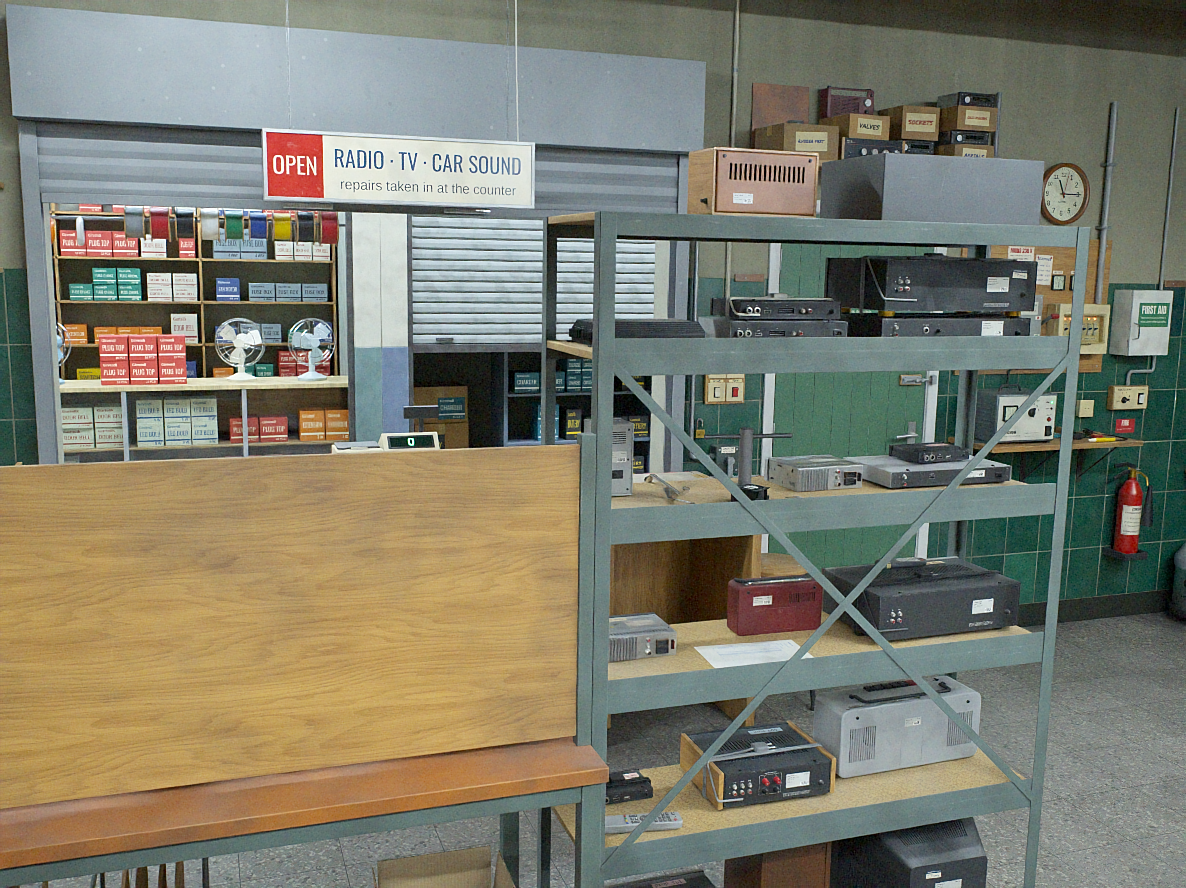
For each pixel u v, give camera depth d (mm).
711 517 2410
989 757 2763
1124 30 5409
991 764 2966
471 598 2113
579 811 2157
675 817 2606
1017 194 2606
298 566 1997
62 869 1849
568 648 2194
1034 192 2618
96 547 1881
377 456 2012
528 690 2180
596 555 2332
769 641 2745
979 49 5164
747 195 2527
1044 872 3429
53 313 4166
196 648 1960
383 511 2032
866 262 2644
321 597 2019
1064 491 2711
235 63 3960
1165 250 5671
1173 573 6058
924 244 2933
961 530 3104
